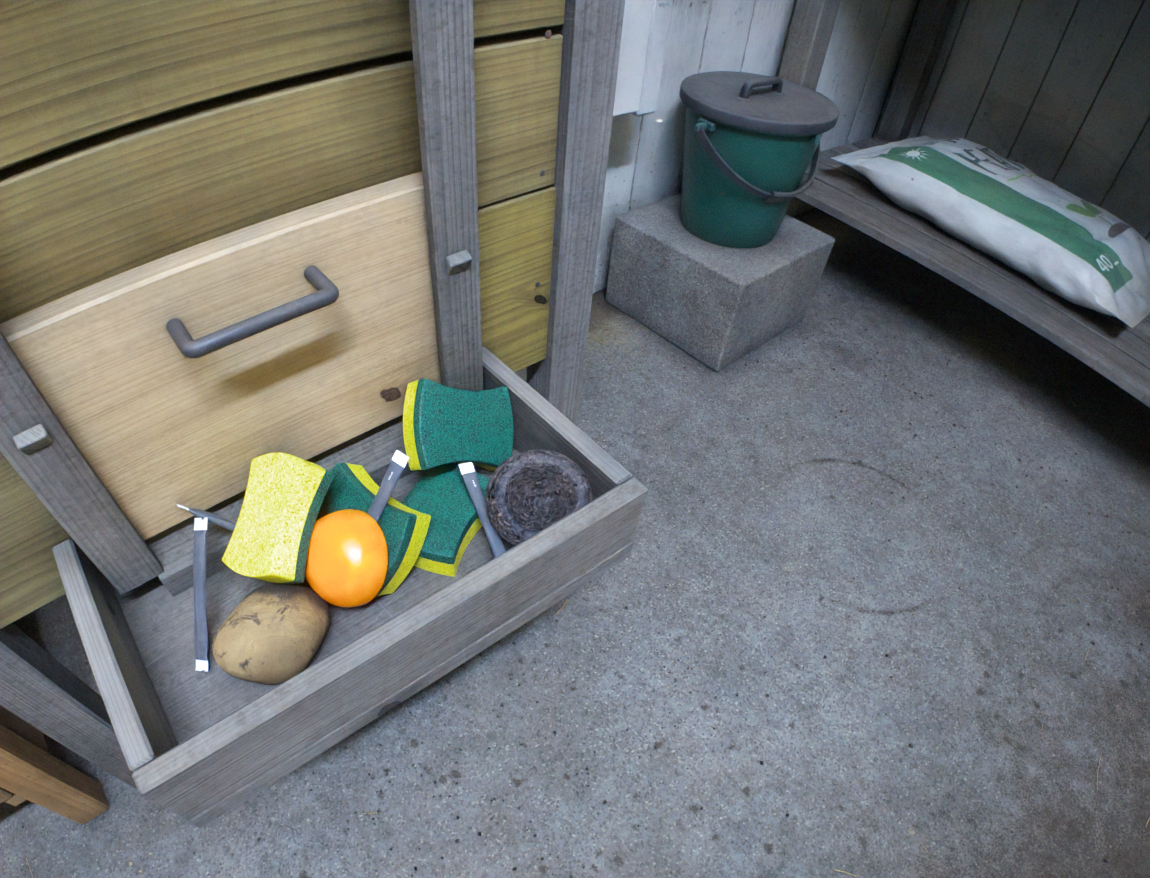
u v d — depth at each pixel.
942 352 1.256
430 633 0.413
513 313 0.564
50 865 0.662
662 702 0.803
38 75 0.250
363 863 0.684
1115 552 0.954
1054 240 0.979
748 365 1.203
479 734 0.776
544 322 0.597
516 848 0.698
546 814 0.721
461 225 0.422
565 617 0.874
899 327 1.302
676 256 1.107
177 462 0.425
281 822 0.707
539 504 0.506
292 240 0.370
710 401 1.139
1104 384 1.225
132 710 0.360
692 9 0.967
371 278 0.423
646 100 0.925
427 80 0.337
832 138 1.451
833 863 0.686
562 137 0.459
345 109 0.356
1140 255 0.998
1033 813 0.711
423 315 0.472
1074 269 0.958
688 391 1.153
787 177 0.985
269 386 0.432
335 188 0.388
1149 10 0.918
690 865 0.688
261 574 0.418
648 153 1.148
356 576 0.433
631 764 0.756
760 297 1.100
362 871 0.679
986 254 1.112
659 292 1.186
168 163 0.318
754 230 1.069
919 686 0.816
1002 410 1.154
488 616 0.449
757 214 1.040
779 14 1.076
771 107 0.930
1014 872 0.671
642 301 1.233
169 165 0.319
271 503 0.432
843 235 1.537
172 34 0.275
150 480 0.421
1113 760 0.746
